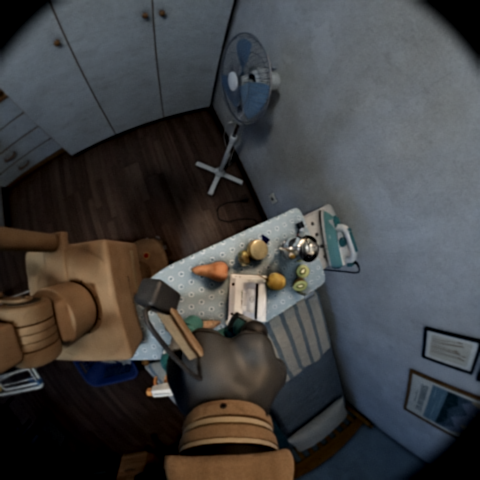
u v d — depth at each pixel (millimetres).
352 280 868
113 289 387
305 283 635
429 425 339
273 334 982
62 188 1130
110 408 1013
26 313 152
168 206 1402
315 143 740
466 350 259
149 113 1230
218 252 603
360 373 998
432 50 143
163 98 1142
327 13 297
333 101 537
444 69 150
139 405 1111
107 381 903
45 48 274
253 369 101
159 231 1366
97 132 1082
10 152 653
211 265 548
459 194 269
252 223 1587
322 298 1225
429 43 136
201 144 1526
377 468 451
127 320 419
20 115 516
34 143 793
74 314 261
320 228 746
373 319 778
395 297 611
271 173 1203
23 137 665
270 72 407
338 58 401
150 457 921
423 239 431
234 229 1537
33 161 922
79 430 811
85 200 1198
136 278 579
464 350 268
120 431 977
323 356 1186
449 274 350
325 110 594
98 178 1243
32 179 1017
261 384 92
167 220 1391
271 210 1436
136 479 521
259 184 1431
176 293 107
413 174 396
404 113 330
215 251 600
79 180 1187
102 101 844
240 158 1529
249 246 604
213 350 107
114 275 404
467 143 196
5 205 869
